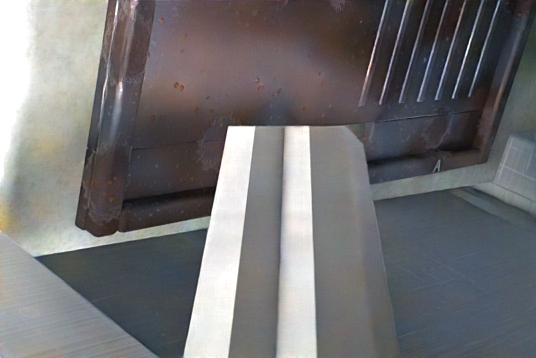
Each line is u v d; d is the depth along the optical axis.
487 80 0.554
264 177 0.089
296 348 0.063
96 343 0.247
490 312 0.496
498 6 0.526
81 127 0.354
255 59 0.400
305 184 0.087
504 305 0.509
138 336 0.384
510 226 0.644
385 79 0.477
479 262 0.563
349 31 0.440
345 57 0.445
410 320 0.462
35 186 0.350
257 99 0.412
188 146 0.392
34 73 0.330
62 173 0.357
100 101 0.350
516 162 0.615
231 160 0.093
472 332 0.467
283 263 0.073
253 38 0.394
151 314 0.404
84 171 0.362
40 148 0.345
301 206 0.083
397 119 0.502
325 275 0.072
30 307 0.257
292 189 0.086
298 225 0.080
